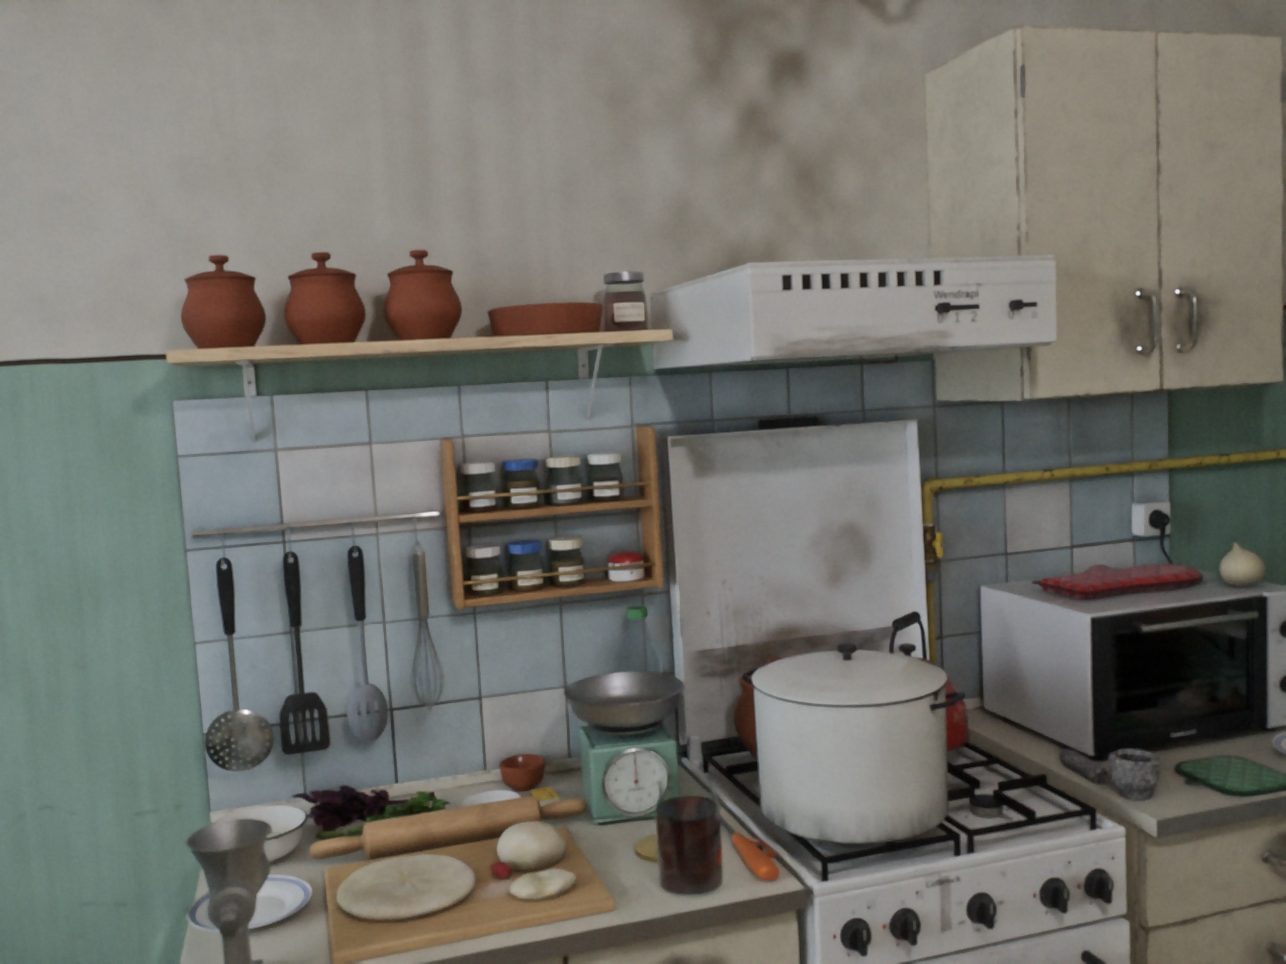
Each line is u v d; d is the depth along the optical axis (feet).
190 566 5.963
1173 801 5.681
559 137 6.382
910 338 5.384
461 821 5.560
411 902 4.779
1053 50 6.114
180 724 6.039
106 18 5.692
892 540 7.079
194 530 5.955
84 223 5.732
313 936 4.755
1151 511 7.541
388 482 6.221
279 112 5.955
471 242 6.286
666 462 6.559
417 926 4.682
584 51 6.386
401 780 6.362
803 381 6.876
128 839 6.008
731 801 6.009
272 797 6.170
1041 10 7.190
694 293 5.851
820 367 6.901
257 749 5.944
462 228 6.267
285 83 5.953
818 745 5.096
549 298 6.433
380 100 6.094
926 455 7.153
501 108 6.279
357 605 6.040
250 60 5.896
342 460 6.144
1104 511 7.563
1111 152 6.264
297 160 5.997
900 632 7.120
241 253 5.953
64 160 5.686
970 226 6.639
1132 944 5.702
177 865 6.088
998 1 7.099
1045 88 6.117
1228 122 6.469
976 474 7.263
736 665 6.817
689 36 6.552
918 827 5.141
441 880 4.975
